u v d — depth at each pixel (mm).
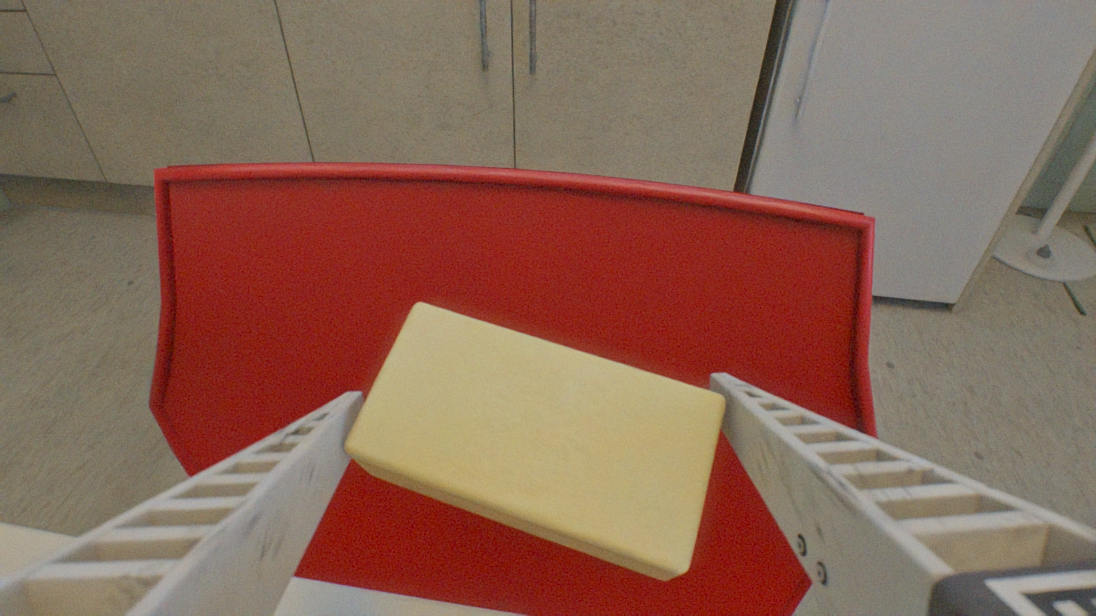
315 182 301
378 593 202
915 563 73
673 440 138
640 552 127
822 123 1192
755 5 1095
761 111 1280
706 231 292
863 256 267
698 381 336
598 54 1192
